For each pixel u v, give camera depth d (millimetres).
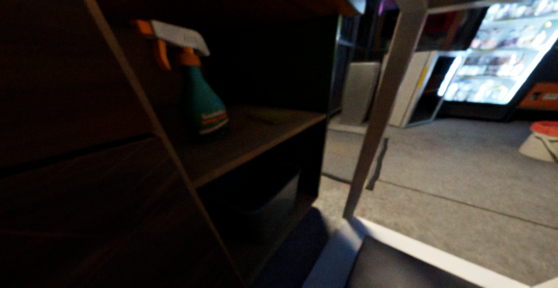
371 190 896
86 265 132
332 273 433
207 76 698
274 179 691
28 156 94
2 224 95
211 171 233
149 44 522
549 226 691
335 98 2239
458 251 602
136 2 294
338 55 1869
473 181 959
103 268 142
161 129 162
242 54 554
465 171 1049
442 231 674
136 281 170
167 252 188
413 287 334
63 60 94
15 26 80
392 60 304
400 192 884
